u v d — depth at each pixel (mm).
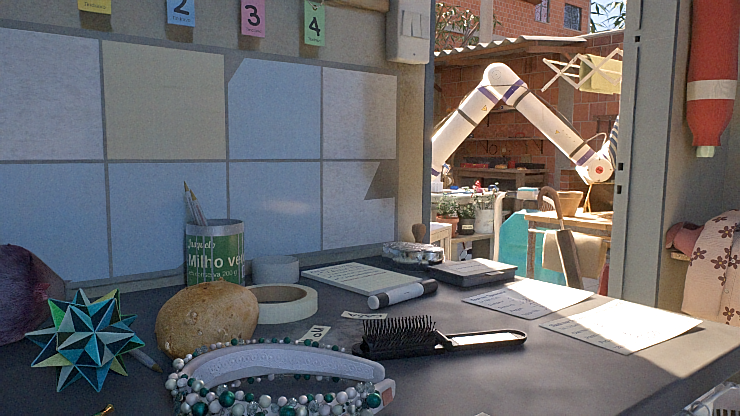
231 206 776
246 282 756
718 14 1557
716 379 498
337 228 897
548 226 2205
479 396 414
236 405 318
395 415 383
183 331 449
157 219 714
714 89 1578
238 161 777
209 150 748
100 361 399
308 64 833
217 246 668
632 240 1727
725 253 1507
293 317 586
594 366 474
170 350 451
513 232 3545
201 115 737
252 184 793
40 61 615
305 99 834
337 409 336
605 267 1862
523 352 505
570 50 5741
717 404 1880
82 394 410
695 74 1610
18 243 620
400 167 977
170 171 718
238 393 324
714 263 1516
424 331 485
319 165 863
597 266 1974
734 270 1486
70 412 382
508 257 3591
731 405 1875
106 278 682
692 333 563
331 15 857
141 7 683
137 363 470
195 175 739
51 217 637
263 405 320
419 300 675
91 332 408
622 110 1726
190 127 729
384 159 946
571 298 684
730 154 1927
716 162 1882
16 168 611
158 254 719
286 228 836
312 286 738
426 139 1008
